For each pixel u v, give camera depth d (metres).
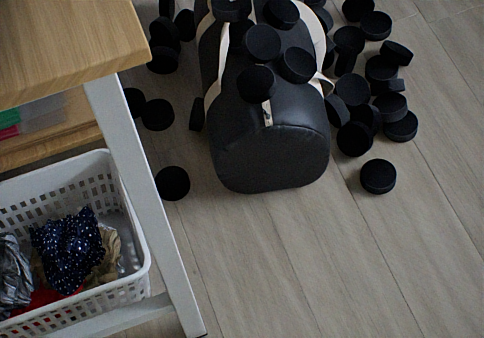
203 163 1.786
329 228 1.677
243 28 1.627
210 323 1.592
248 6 1.490
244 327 1.581
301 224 1.687
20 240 1.706
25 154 1.595
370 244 1.650
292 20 1.658
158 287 1.641
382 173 1.704
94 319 1.421
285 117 1.546
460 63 1.867
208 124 1.647
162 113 1.835
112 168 1.606
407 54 1.839
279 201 1.720
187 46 1.965
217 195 1.741
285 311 1.591
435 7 1.962
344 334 1.556
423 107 1.813
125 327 1.432
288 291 1.612
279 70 1.601
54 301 1.575
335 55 1.912
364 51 1.910
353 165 1.750
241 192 1.713
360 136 1.717
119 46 0.820
